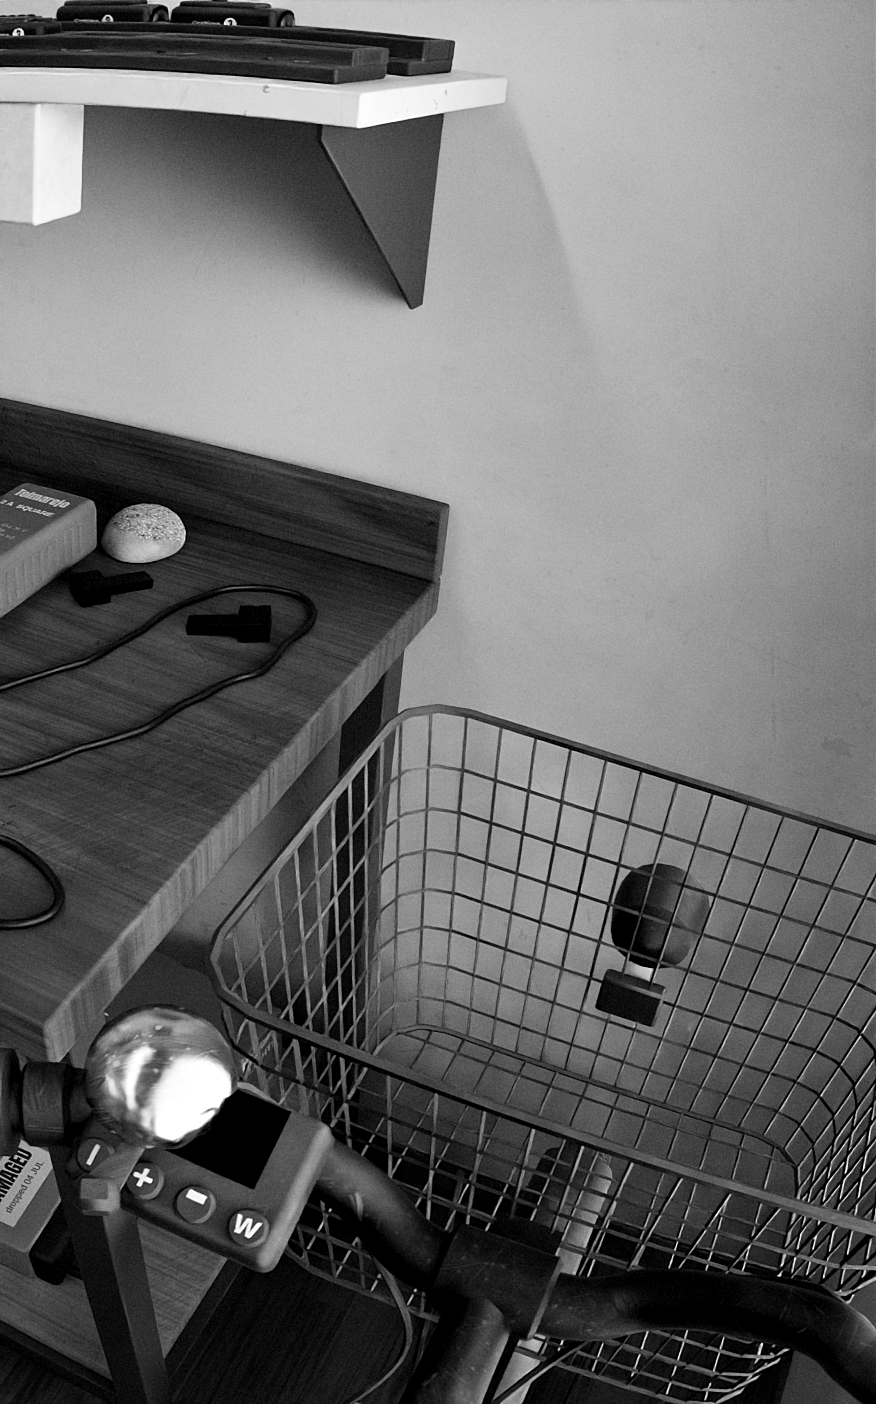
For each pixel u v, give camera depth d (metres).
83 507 1.002
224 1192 0.373
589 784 1.142
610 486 0.984
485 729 1.155
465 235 0.917
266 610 0.957
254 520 1.094
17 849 0.721
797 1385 1.208
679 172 0.830
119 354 1.092
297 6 0.859
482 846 1.229
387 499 1.033
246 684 0.902
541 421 0.977
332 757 1.243
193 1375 1.285
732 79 0.778
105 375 1.109
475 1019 1.365
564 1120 1.403
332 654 0.948
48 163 0.740
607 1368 1.351
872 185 0.781
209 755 0.828
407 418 1.020
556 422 0.973
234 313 1.027
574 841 1.183
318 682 0.915
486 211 0.901
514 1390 0.533
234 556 1.063
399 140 0.809
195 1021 0.391
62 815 0.759
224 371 1.061
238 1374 1.296
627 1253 1.487
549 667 1.094
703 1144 1.339
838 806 1.053
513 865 1.227
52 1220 1.144
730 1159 1.337
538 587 1.057
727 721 1.053
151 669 0.905
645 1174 1.403
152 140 0.965
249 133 0.933
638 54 0.793
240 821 0.799
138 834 0.753
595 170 0.853
